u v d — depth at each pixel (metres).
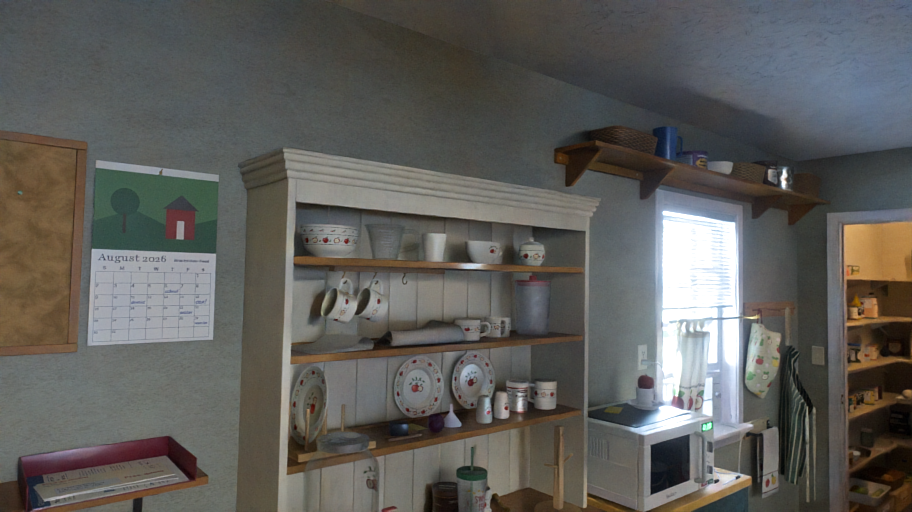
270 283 1.467
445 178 1.686
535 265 2.057
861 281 4.331
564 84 2.478
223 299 1.573
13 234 1.277
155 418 1.463
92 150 1.391
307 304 1.710
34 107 1.322
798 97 2.622
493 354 2.167
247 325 1.573
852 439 4.531
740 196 3.414
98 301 1.379
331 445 1.337
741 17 1.845
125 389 1.423
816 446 3.813
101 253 1.385
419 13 1.861
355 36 1.847
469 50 2.146
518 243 2.263
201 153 1.546
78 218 1.348
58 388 1.338
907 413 4.857
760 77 2.378
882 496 4.149
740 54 2.143
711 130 3.220
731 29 1.933
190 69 1.534
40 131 1.328
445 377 2.024
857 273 4.388
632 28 1.941
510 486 2.206
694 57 2.180
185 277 1.501
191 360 1.519
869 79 2.376
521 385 2.018
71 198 1.346
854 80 2.391
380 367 1.860
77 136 1.372
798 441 3.529
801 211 3.806
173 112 1.505
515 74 2.294
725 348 3.423
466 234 2.099
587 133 2.568
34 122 1.321
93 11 1.399
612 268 2.659
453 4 1.796
